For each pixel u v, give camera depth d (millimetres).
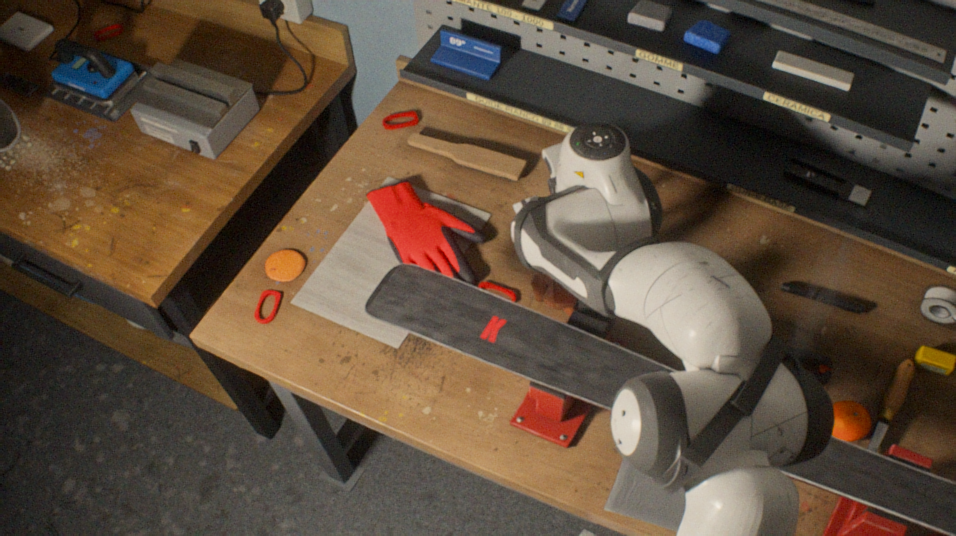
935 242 1308
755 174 1379
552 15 1260
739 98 1395
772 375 914
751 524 833
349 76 1803
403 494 2241
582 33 1237
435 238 1531
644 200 1209
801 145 1407
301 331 1482
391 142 1678
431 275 1337
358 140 1682
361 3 1633
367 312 1316
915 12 1069
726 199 1596
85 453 2304
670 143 1413
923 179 1370
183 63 1689
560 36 1462
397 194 1584
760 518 832
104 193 1638
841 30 1050
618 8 1266
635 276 1025
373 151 1668
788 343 1448
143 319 1759
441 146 1642
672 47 1224
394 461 2286
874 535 1155
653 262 1017
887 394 1375
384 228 1577
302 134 1881
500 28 1506
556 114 1447
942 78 1012
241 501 2235
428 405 1410
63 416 2360
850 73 1181
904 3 1077
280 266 1534
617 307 1058
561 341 1275
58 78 1729
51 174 1666
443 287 1325
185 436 2329
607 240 1207
